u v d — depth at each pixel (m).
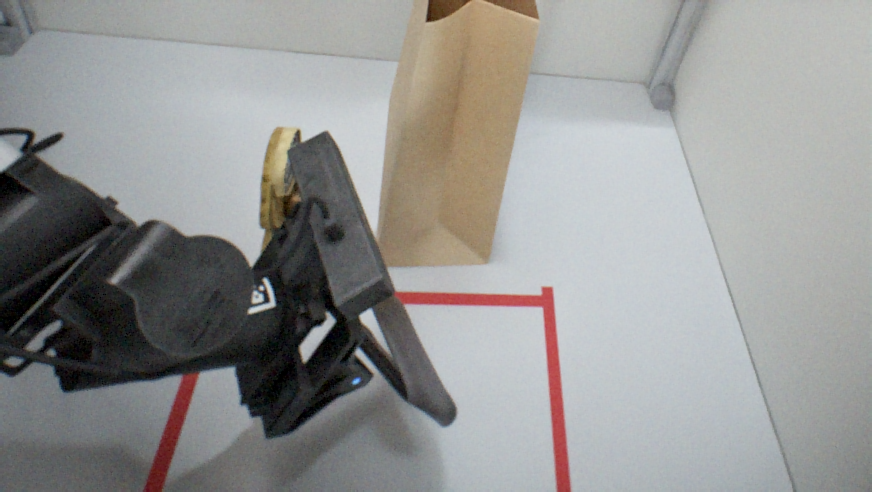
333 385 0.435
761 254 0.706
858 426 0.534
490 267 0.723
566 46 0.982
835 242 0.588
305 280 0.403
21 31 0.832
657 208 0.843
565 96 0.981
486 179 0.643
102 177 0.712
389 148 0.720
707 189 0.851
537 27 0.530
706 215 0.846
